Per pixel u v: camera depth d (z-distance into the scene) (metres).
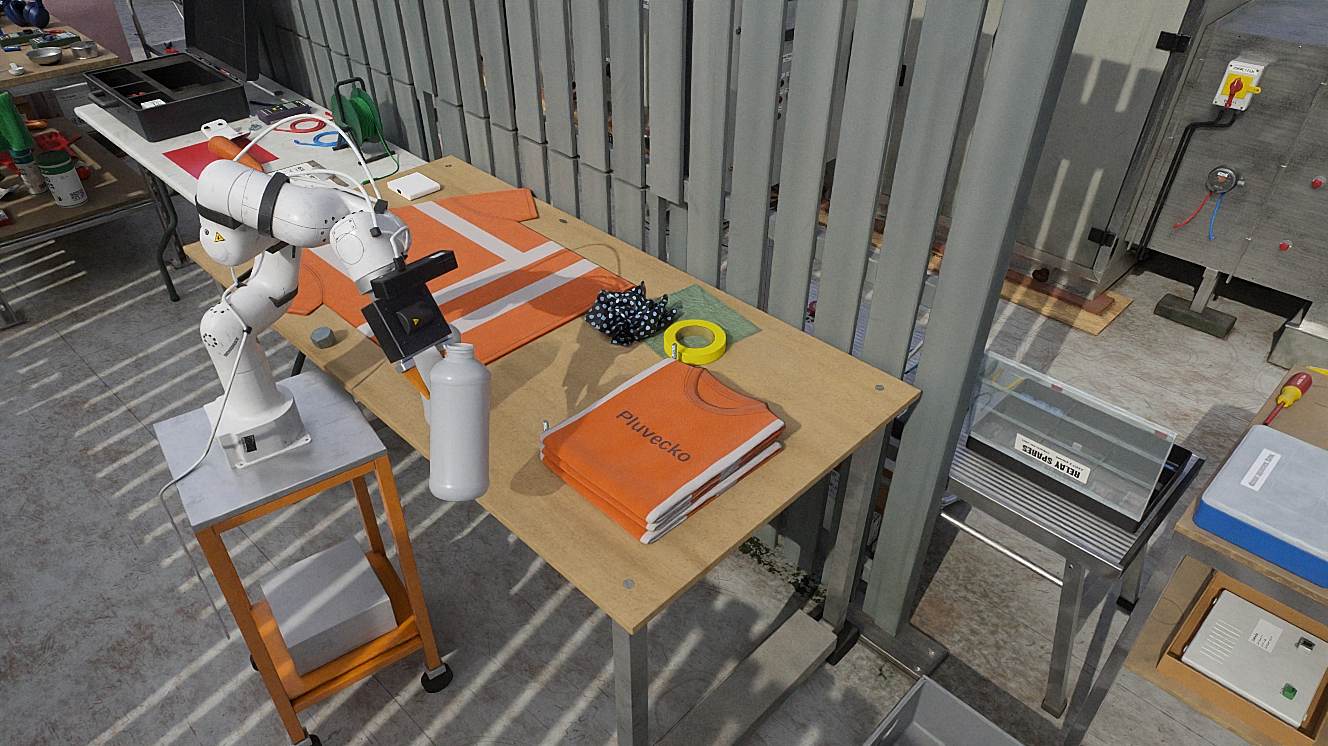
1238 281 3.474
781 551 2.383
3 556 2.385
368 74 2.699
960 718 1.855
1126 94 2.930
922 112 1.420
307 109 2.897
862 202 1.581
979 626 2.193
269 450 1.565
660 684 2.063
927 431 1.710
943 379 1.626
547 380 1.681
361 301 1.895
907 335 1.641
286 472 1.543
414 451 2.705
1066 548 1.765
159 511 2.511
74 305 3.357
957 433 1.773
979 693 2.047
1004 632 2.179
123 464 2.665
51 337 3.191
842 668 2.097
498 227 2.161
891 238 1.570
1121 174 3.050
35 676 2.096
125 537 2.434
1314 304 2.906
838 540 1.918
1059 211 3.259
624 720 1.488
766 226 1.790
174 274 3.537
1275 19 2.822
